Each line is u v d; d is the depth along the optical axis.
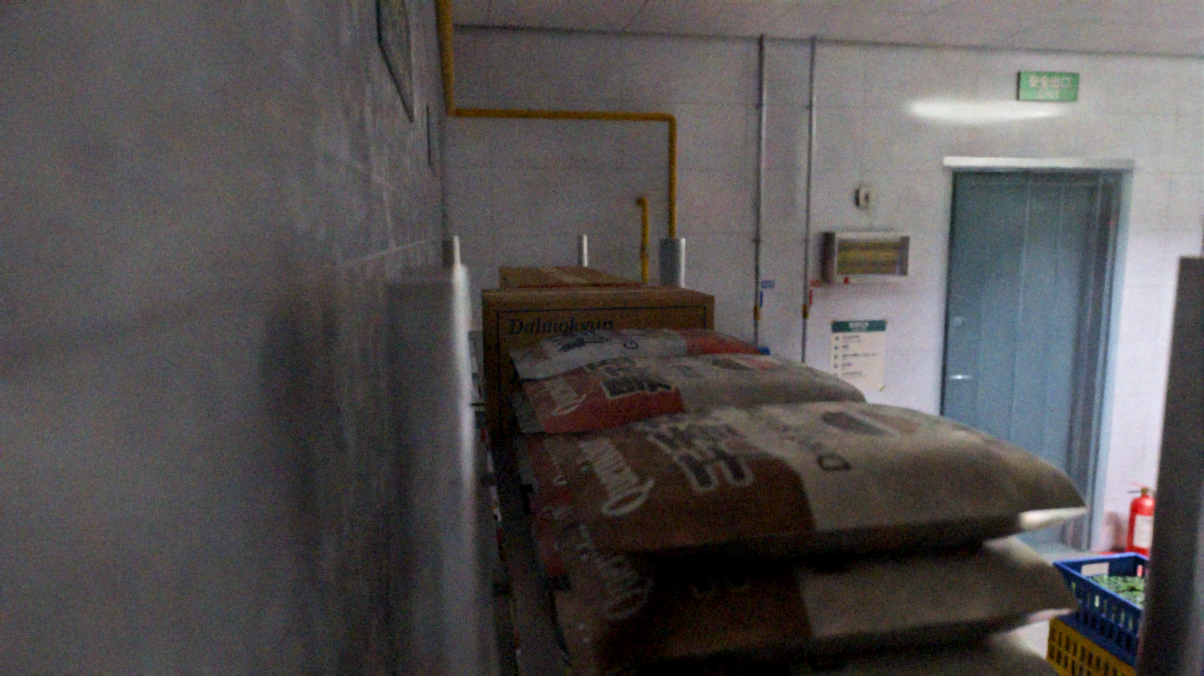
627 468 0.541
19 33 0.113
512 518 0.963
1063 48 3.818
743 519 0.467
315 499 0.323
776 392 0.763
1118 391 4.217
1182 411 0.470
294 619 0.277
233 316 0.215
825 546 0.488
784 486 0.480
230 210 0.215
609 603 0.510
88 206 0.132
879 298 3.868
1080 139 3.956
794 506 0.476
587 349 1.013
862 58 3.675
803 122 3.664
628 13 3.150
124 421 0.143
